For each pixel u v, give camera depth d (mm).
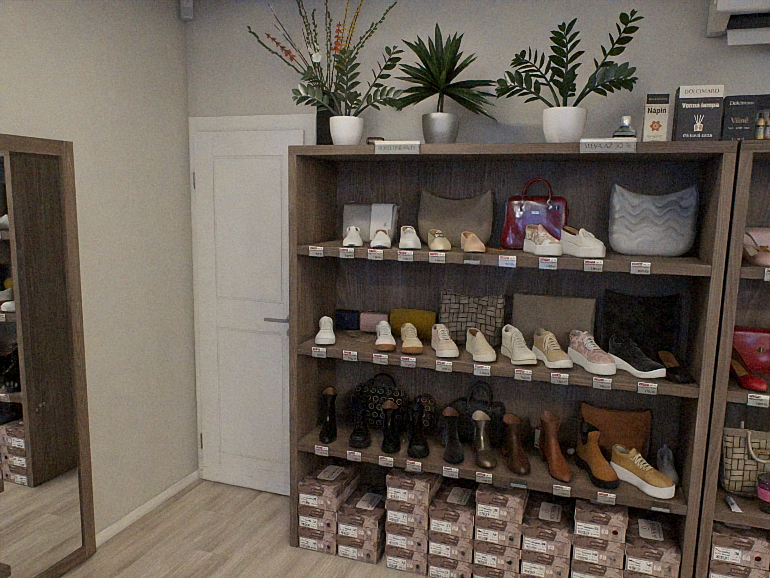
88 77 2682
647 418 2649
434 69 2425
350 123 2615
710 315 2203
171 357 3341
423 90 2597
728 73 2476
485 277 2888
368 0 2920
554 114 2361
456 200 2799
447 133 2528
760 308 2527
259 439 3441
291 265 2735
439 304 2981
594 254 2329
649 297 2583
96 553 2857
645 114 2332
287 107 3135
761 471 2363
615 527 2424
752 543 2261
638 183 2614
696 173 2536
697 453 2282
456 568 2672
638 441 2647
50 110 2512
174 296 3329
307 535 2906
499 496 2563
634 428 2660
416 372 3070
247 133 3200
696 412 2277
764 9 2230
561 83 2406
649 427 2641
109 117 2810
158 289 3204
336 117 2620
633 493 2412
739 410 2606
